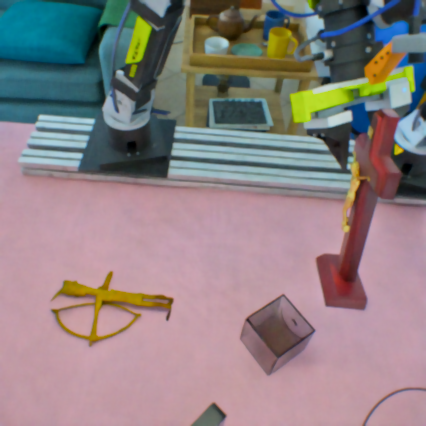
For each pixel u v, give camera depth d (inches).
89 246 31.88
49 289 29.35
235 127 77.58
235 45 65.10
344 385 26.53
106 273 30.49
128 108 31.67
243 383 26.18
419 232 35.02
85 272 30.42
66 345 26.92
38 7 69.15
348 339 28.53
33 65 67.42
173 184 36.16
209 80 96.88
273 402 25.58
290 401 25.68
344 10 18.48
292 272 31.65
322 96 18.94
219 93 84.86
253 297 30.08
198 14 71.10
